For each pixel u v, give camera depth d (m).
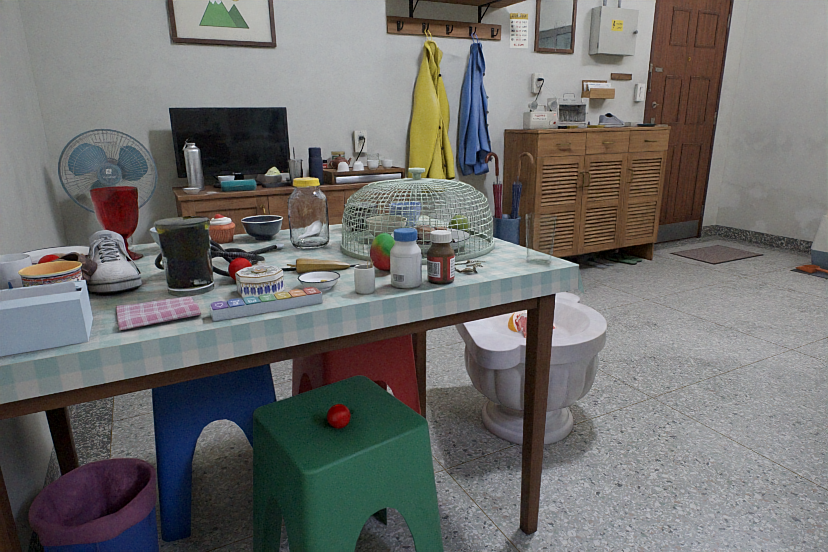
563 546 1.396
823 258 3.835
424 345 1.903
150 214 2.769
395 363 1.643
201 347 0.868
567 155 3.475
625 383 2.243
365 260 1.278
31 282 0.888
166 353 0.845
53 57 2.428
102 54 2.509
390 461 1.079
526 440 1.368
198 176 2.591
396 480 1.096
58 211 2.514
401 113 3.268
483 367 1.770
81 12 2.435
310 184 1.357
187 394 1.371
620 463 1.727
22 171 1.870
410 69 3.226
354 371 1.572
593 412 2.027
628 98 4.088
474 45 3.236
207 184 2.859
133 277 1.054
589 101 3.920
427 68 3.142
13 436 1.299
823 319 2.917
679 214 4.694
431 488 1.158
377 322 1.007
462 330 1.835
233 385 1.410
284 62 2.887
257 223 1.459
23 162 1.910
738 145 4.679
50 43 2.411
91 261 1.053
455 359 2.485
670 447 1.808
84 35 2.460
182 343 0.854
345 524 1.035
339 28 2.976
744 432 1.888
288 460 1.029
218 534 1.450
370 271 1.022
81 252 1.346
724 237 4.896
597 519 1.489
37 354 0.782
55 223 2.379
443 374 2.341
